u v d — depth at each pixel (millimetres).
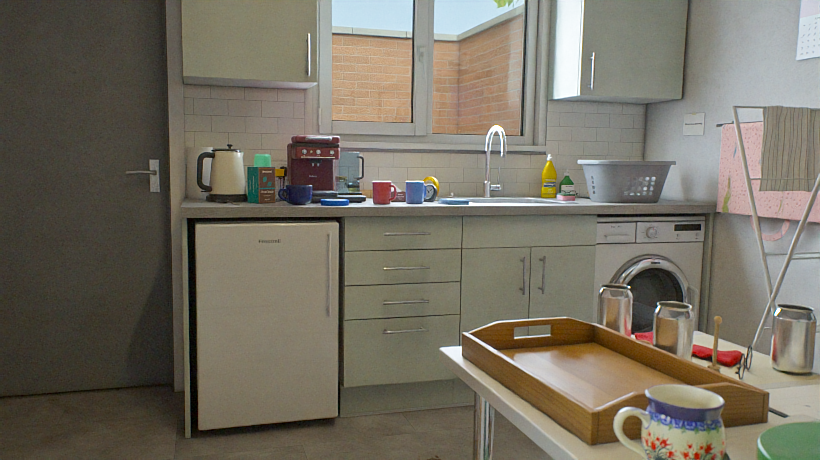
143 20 3130
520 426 998
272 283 2703
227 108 3172
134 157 3181
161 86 3181
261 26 2875
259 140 3228
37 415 2937
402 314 2914
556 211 3024
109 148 3147
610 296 1367
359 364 2884
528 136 3687
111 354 3246
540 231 3057
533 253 3059
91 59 3088
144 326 3274
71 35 3055
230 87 3165
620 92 3389
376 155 3395
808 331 1192
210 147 3058
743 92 3130
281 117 3245
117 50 3113
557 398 963
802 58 2815
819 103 2755
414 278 2912
